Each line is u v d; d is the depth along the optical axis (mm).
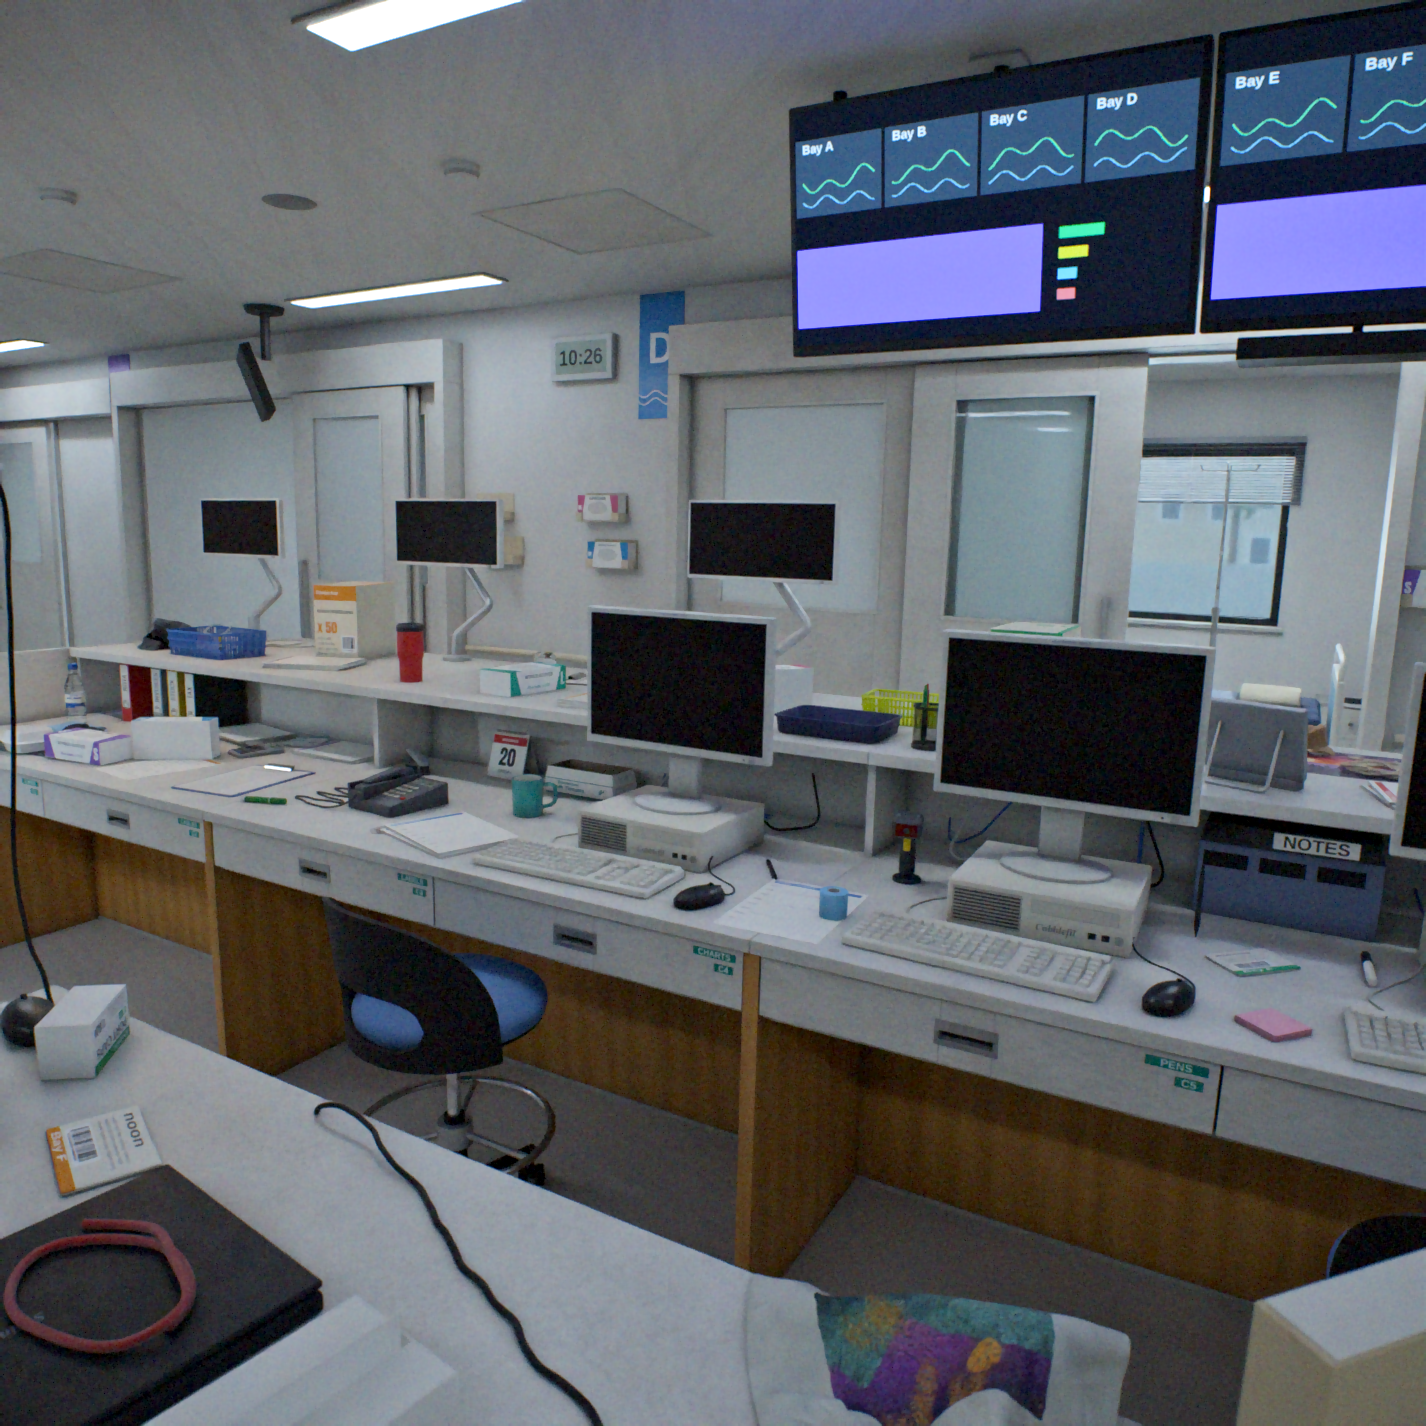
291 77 2529
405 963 1907
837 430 4440
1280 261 2075
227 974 2741
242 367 5356
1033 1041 1670
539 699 2921
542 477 5263
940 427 4162
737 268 4350
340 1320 678
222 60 2434
